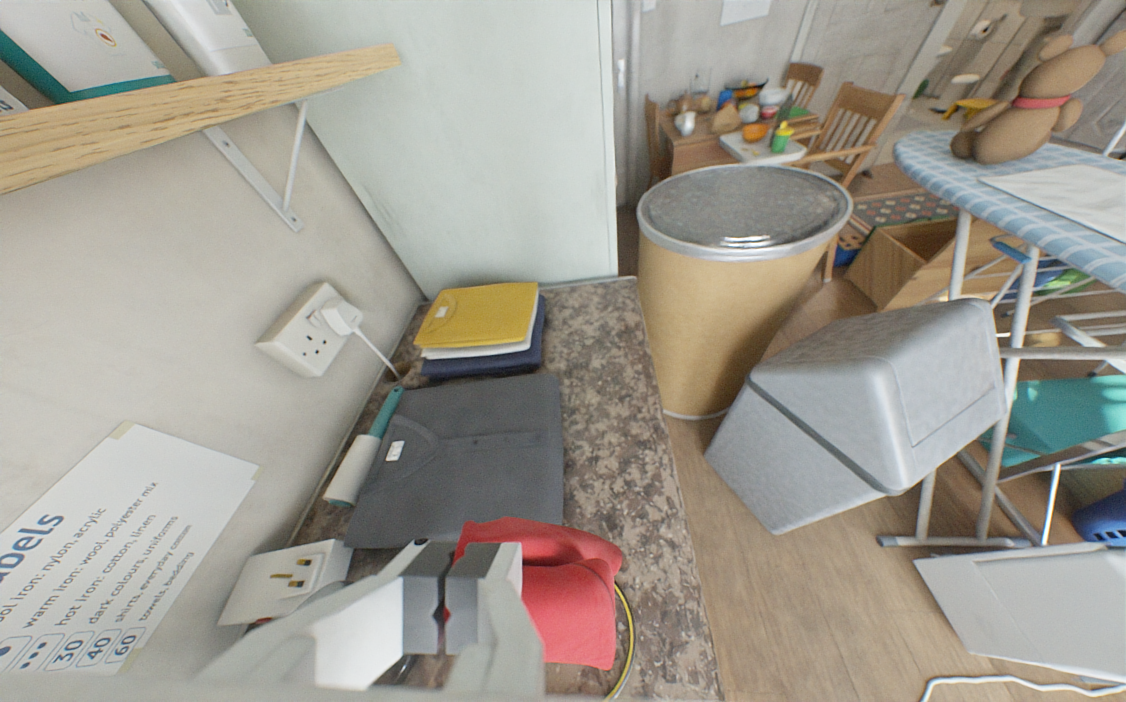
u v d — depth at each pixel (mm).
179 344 345
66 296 274
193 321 358
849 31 1959
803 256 746
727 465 1121
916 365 537
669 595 330
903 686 814
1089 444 809
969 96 3054
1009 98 2253
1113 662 570
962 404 579
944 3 1856
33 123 135
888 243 1527
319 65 285
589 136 514
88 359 283
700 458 1288
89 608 272
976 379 582
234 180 411
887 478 583
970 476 1087
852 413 586
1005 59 2772
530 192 589
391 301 699
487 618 56
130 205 317
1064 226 595
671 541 362
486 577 66
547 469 399
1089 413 998
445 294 628
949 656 833
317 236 527
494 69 450
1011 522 988
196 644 338
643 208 956
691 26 1957
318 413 502
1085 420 987
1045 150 776
